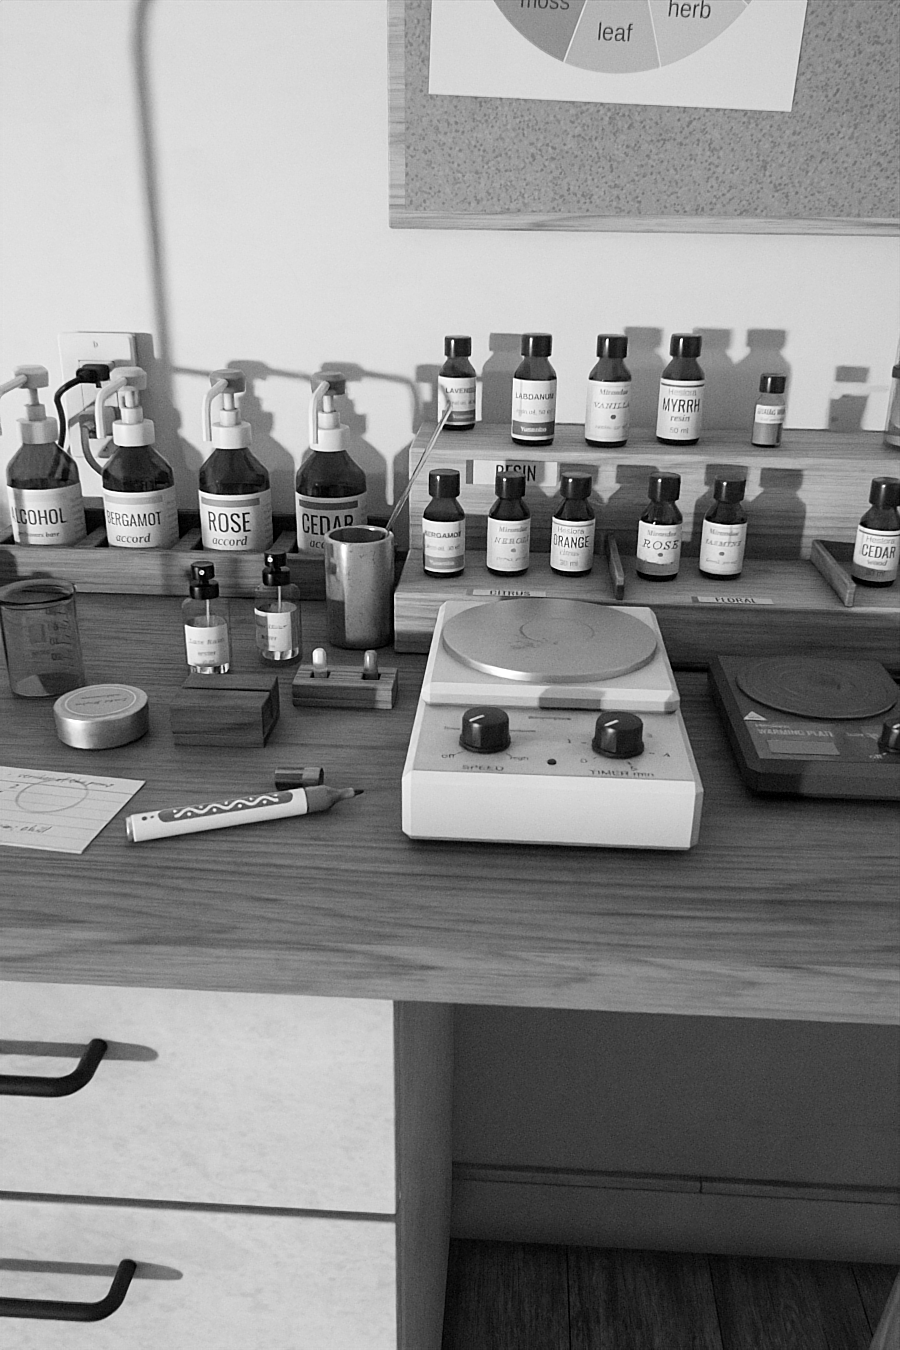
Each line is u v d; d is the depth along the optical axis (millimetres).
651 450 954
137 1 956
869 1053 1331
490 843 634
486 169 979
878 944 553
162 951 553
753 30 926
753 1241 1438
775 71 936
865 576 896
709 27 927
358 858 618
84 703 744
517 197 986
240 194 1010
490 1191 1432
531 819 615
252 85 976
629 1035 1342
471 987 550
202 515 1008
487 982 548
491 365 1054
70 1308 643
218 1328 691
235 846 627
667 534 887
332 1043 601
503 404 1067
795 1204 1410
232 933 554
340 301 1040
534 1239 1459
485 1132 1413
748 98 945
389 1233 652
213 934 553
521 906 578
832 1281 1417
